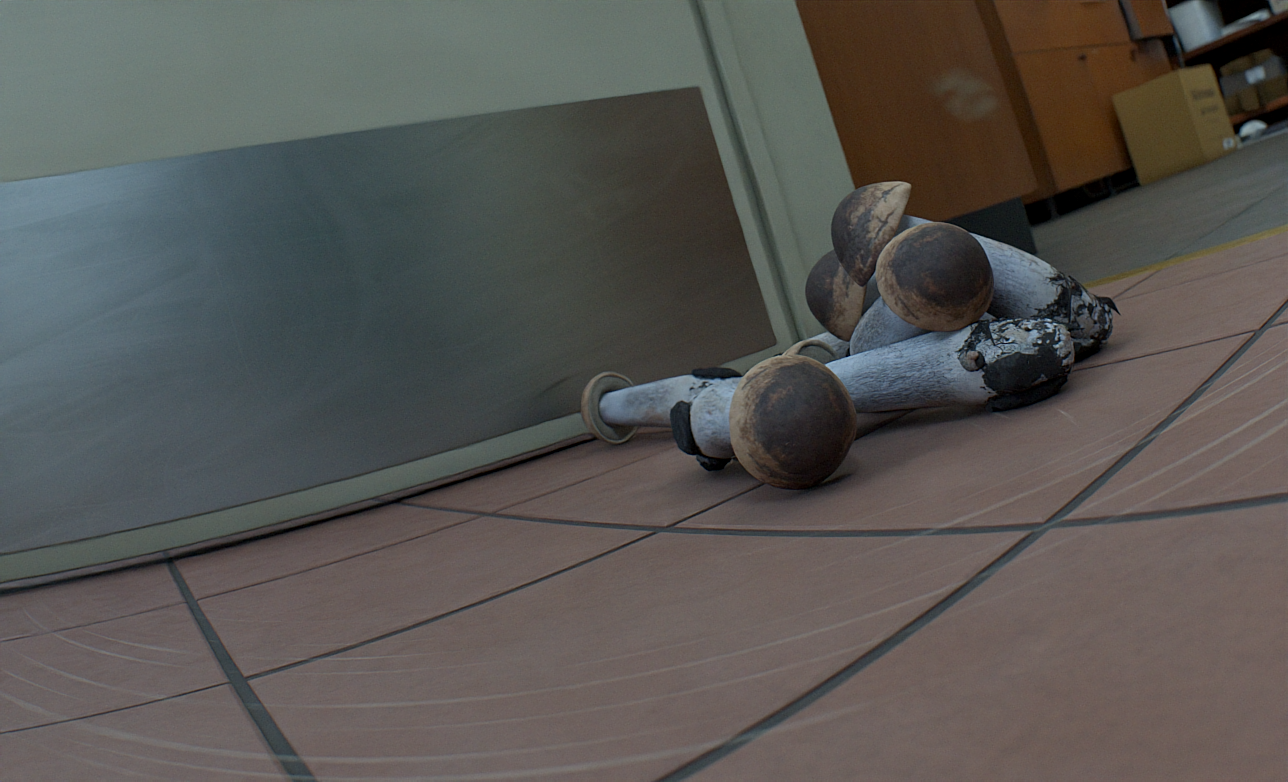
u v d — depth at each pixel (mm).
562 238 827
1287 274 489
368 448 660
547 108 858
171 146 633
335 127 728
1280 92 3683
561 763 169
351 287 695
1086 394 398
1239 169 1859
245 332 629
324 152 715
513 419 743
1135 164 3227
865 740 153
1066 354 414
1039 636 176
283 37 720
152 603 389
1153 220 1339
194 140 647
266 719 214
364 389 675
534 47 871
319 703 224
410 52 791
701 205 929
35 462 487
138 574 486
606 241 853
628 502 468
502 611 306
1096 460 294
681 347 864
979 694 158
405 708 215
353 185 723
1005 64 3027
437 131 784
